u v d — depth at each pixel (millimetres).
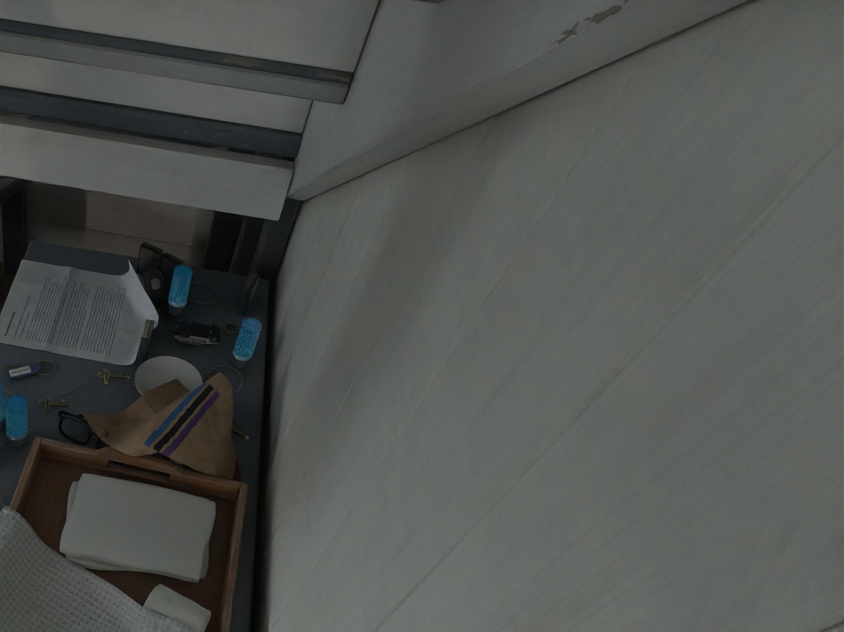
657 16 312
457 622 437
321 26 792
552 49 370
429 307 579
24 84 1148
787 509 234
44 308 1302
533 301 418
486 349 466
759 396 252
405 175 705
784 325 248
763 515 242
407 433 575
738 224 276
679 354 294
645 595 289
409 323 618
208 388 1050
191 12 804
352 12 776
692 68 318
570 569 339
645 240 329
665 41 341
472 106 496
